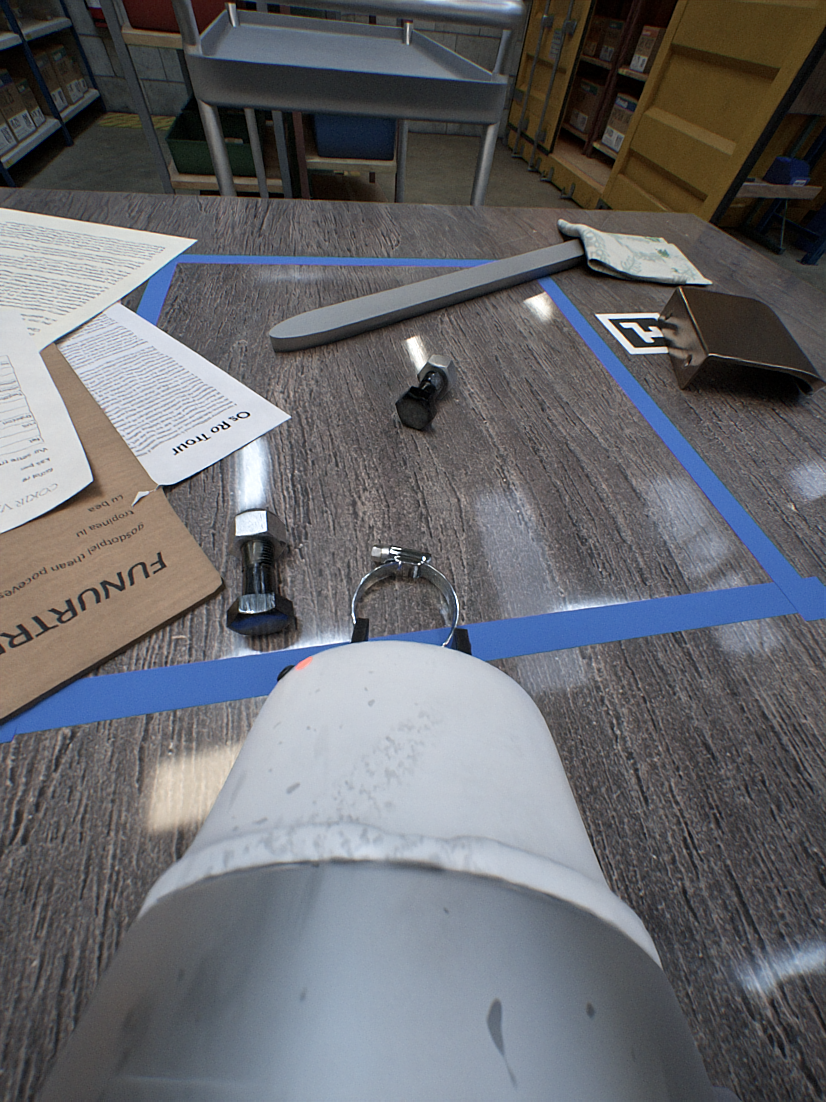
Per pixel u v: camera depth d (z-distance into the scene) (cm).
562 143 367.3
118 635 14.7
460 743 6.7
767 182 266.3
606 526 20.1
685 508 21.2
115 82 352.7
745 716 15.1
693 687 15.6
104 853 11.5
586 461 22.8
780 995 10.9
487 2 44.6
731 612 17.7
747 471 23.3
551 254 37.1
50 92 289.3
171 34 108.9
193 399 23.2
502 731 7.3
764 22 165.8
